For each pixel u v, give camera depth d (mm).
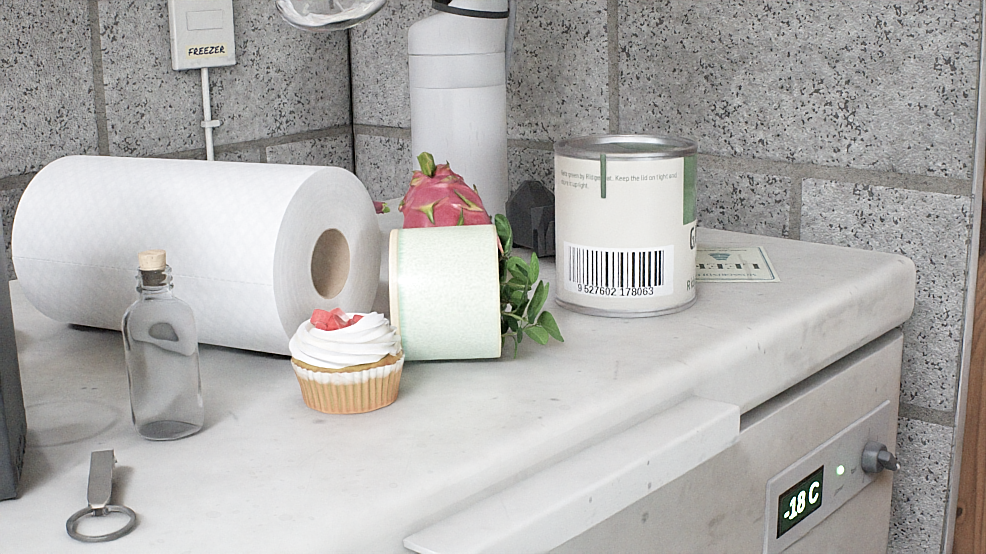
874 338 979
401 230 754
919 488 1148
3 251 625
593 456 663
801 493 903
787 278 952
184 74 1379
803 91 1149
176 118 1379
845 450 959
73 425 664
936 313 1102
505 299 785
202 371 756
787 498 885
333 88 1556
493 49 1100
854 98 1115
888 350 1006
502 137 1130
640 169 827
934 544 1148
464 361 764
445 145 1107
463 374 739
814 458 914
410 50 1113
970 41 1029
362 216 796
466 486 601
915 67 1068
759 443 845
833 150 1140
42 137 1254
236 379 739
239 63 1436
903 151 1093
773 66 1165
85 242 780
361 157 1592
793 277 955
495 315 726
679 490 768
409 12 1480
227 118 1435
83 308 807
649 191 832
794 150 1168
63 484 582
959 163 1059
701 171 1245
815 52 1132
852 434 965
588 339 804
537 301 751
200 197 750
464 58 1087
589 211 844
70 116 1276
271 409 685
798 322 860
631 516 729
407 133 1527
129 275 765
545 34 1346
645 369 739
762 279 945
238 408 687
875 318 964
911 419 1141
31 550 511
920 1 1052
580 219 850
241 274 722
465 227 754
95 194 788
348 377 663
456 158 1108
